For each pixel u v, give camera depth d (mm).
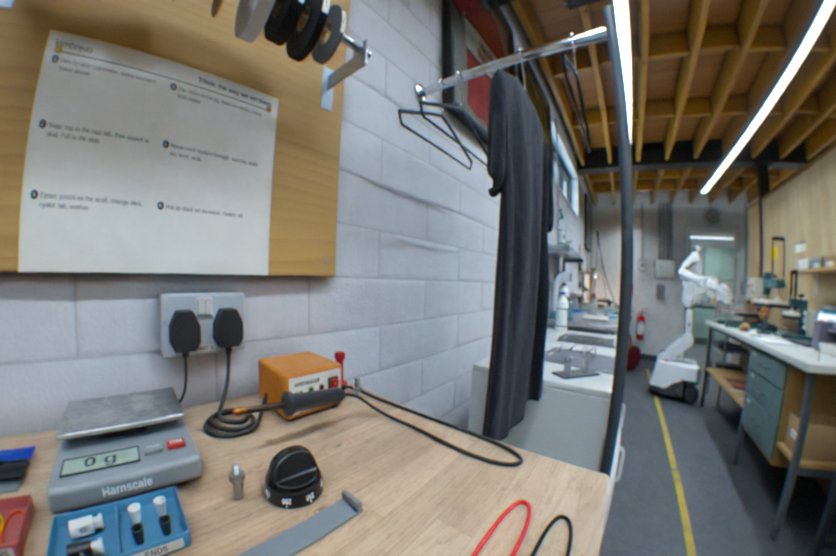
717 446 1760
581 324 1842
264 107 520
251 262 527
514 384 663
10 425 230
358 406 546
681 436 2042
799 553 620
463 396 1253
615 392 561
